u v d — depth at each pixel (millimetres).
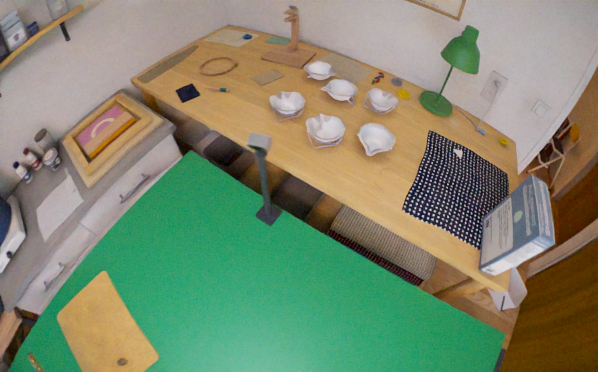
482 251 569
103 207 807
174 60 1194
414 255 1055
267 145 473
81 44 777
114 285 585
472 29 482
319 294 606
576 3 272
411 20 862
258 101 948
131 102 983
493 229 555
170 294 590
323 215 1413
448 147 822
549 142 1788
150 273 620
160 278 615
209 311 572
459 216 654
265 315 572
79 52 790
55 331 452
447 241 609
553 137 1605
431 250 613
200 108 929
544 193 405
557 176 1683
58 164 772
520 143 861
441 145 827
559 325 633
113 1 786
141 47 1082
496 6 569
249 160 1541
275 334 543
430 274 993
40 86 687
